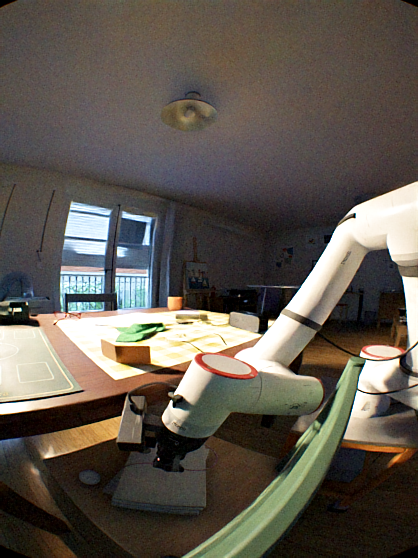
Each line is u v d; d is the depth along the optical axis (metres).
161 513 0.120
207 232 3.754
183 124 1.031
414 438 0.187
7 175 1.433
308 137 1.314
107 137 1.354
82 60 0.406
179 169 2.109
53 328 0.627
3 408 0.155
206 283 3.290
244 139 1.471
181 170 2.135
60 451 0.470
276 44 0.364
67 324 0.707
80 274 2.205
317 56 0.400
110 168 1.972
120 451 0.307
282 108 0.982
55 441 0.530
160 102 0.959
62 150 1.430
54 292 1.980
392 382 0.291
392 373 0.306
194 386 0.212
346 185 2.142
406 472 0.238
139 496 0.139
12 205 1.578
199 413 0.201
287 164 1.863
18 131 0.937
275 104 0.946
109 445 0.323
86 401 0.238
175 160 1.894
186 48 0.435
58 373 0.308
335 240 0.366
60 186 1.937
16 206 1.614
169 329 0.768
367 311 3.434
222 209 3.593
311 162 1.746
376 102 0.661
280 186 2.463
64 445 0.521
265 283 5.183
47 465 0.188
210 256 3.824
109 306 2.455
